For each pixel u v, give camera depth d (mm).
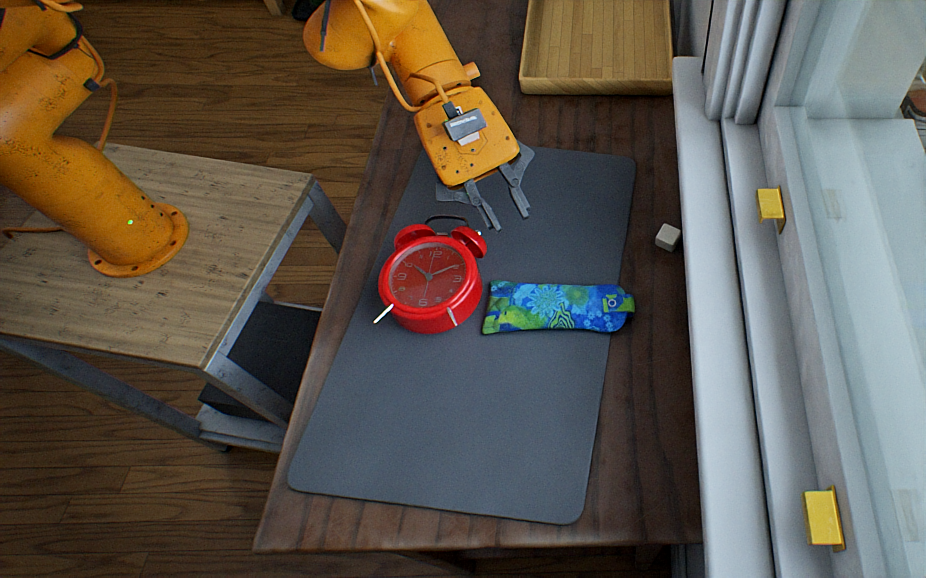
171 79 2075
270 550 626
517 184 772
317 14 686
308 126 1983
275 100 2040
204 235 929
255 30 2228
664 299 803
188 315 856
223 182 985
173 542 1313
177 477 1385
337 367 730
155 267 891
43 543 1302
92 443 1418
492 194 882
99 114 1976
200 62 2126
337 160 1910
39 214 938
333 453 676
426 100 762
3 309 849
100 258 889
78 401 1469
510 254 827
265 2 2230
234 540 1319
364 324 762
